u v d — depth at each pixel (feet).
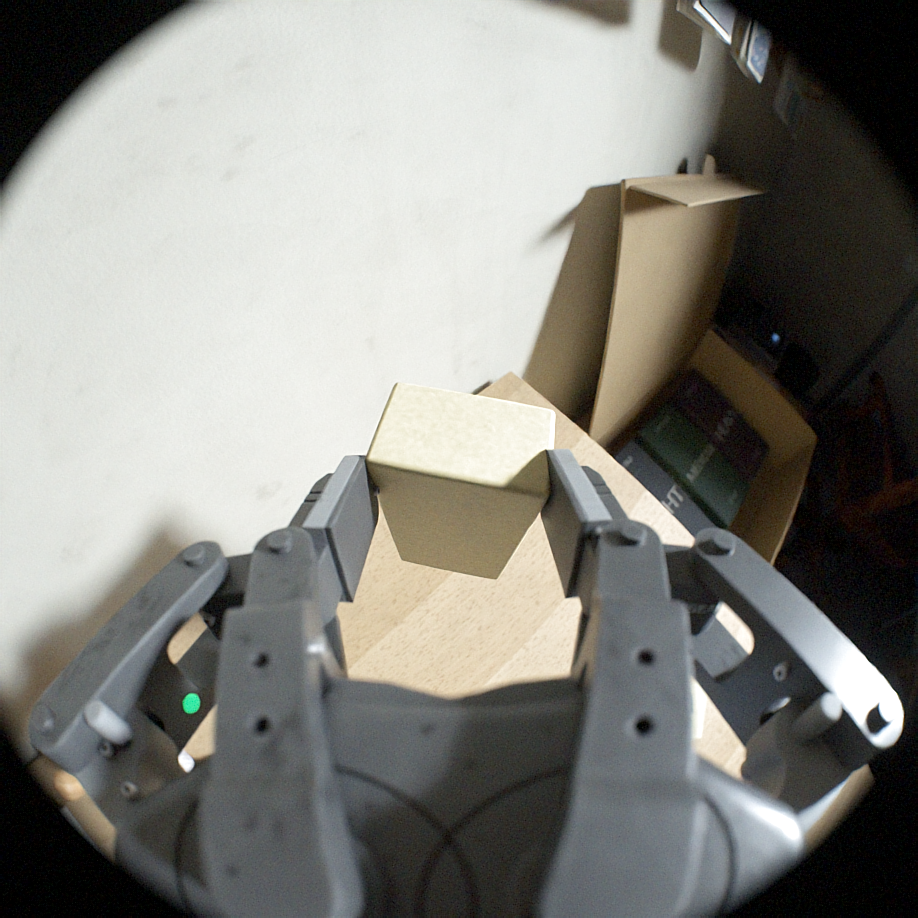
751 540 1.608
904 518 1.367
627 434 2.079
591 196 0.723
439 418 0.339
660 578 0.166
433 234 0.546
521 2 0.209
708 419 1.958
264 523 0.778
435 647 0.715
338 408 0.708
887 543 1.736
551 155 0.543
